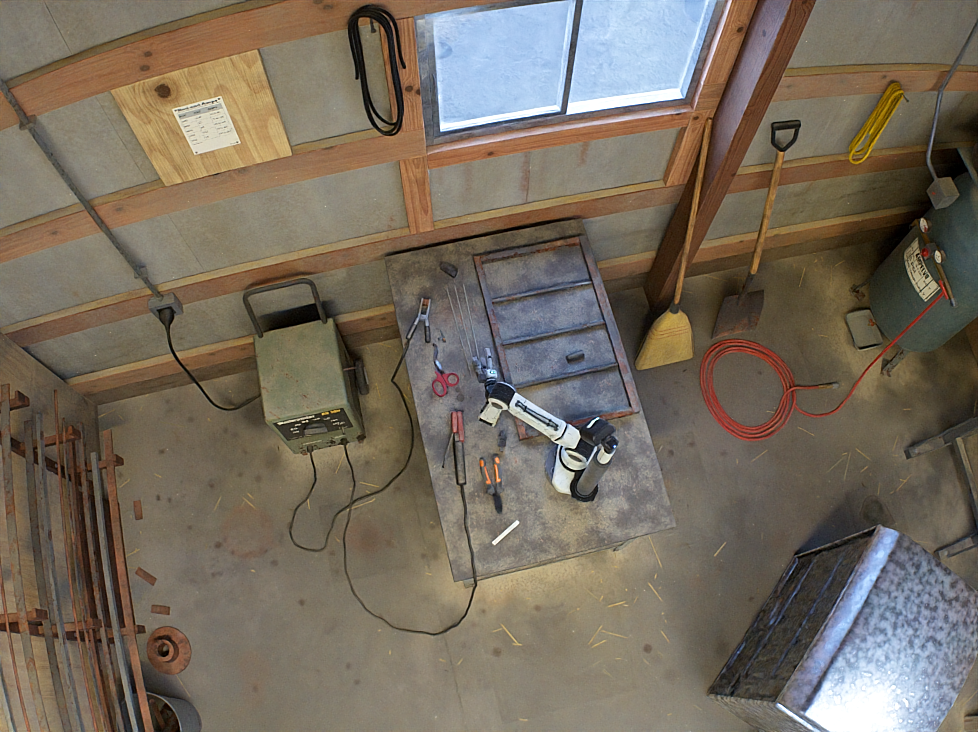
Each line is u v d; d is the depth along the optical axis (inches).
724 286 150.12
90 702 90.44
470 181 105.74
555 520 101.00
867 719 86.74
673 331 135.98
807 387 142.51
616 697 123.84
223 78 73.62
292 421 117.05
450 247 114.47
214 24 66.38
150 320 118.92
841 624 92.61
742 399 142.16
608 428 75.48
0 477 96.65
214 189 90.39
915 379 143.89
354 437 131.81
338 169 93.43
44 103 67.75
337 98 83.55
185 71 71.00
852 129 112.62
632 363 144.37
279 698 122.97
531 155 103.14
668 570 131.36
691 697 123.68
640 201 118.19
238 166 87.71
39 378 116.76
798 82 95.74
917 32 89.77
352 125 88.65
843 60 94.74
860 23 87.22
